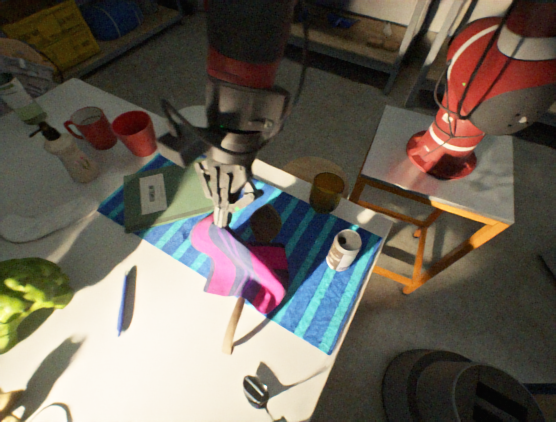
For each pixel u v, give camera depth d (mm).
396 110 989
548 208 1619
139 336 548
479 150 882
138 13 2523
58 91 977
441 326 1262
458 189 796
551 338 1242
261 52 292
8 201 722
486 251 1467
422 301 1322
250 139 359
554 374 1168
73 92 975
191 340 545
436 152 801
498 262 1434
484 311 1300
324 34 2215
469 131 717
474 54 527
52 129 646
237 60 295
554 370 1176
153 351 534
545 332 1255
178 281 609
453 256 953
